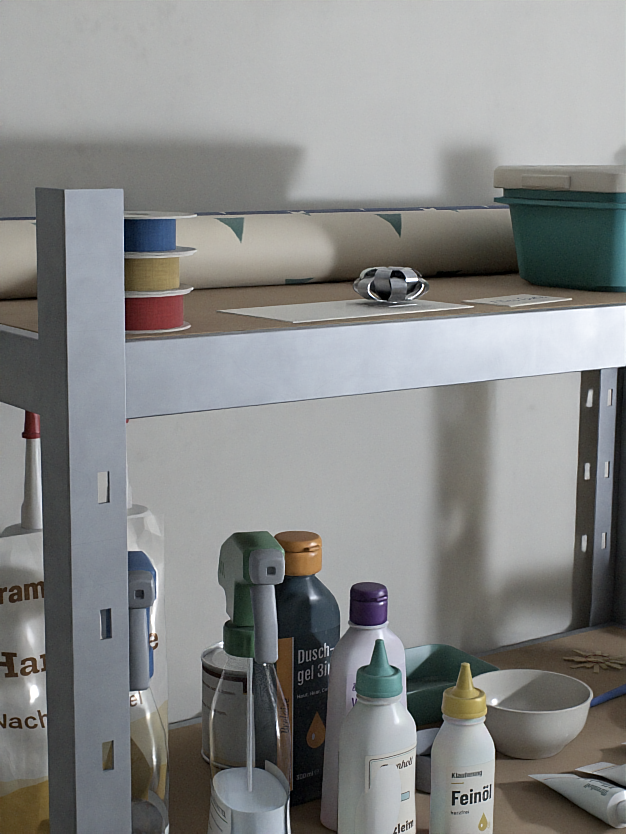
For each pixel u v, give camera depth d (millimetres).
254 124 1355
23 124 1234
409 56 1439
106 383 834
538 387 1592
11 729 1057
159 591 1125
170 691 1391
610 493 1642
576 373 1619
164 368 856
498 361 994
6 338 884
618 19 1581
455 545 1559
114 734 869
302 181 1392
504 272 1284
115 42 1269
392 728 1052
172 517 1366
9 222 1041
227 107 1337
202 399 873
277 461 1421
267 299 1062
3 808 1056
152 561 1121
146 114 1294
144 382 850
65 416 826
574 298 1087
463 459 1548
